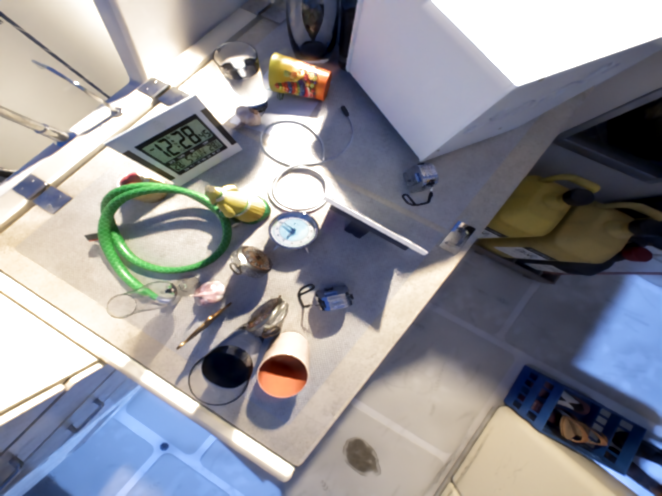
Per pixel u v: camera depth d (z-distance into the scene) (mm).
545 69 205
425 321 975
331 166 426
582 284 1002
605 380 921
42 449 445
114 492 856
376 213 405
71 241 399
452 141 322
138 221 406
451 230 397
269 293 378
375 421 898
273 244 395
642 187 658
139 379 353
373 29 320
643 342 950
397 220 402
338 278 382
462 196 411
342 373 352
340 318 368
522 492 683
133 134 304
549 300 989
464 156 427
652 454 821
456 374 931
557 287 1000
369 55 358
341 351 358
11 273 390
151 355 360
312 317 369
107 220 358
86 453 884
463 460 858
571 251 644
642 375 924
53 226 406
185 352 360
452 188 414
